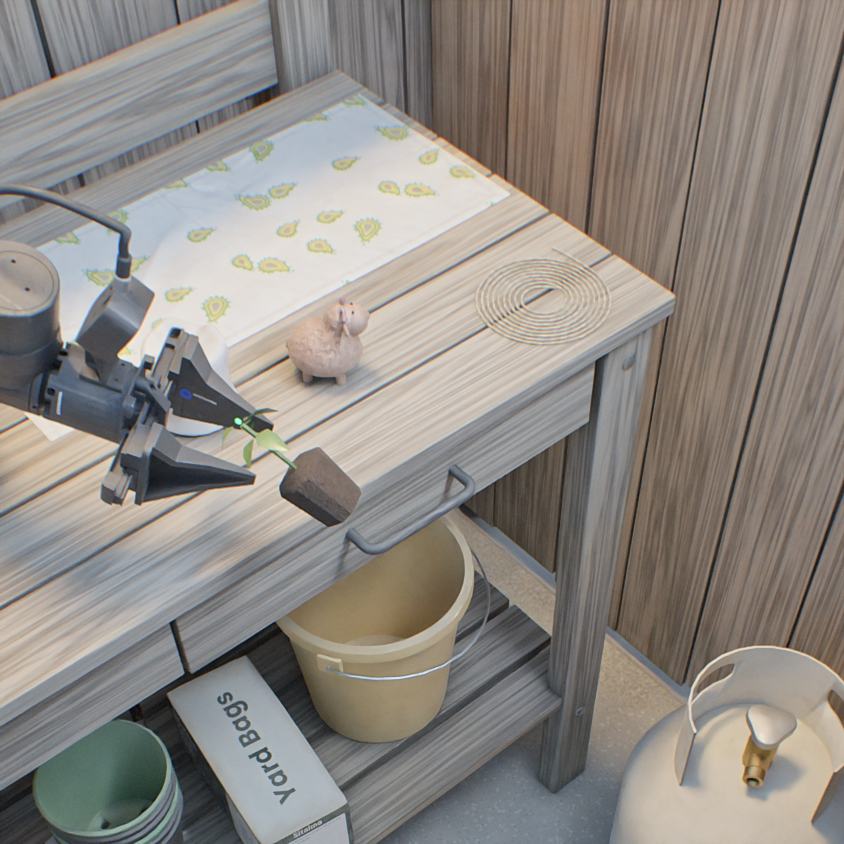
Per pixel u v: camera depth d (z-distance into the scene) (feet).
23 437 3.642
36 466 3.578
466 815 6.204
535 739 6.439
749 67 4.076
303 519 3.458
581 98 4.725
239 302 3.949
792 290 4.462
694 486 5.492
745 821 4.902
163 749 4.652
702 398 5.135
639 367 4.193
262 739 5.042
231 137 4.435
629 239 4.955
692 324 4.941
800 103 4.003
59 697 3.370
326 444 3.612
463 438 3.689
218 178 4.301
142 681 3.560
